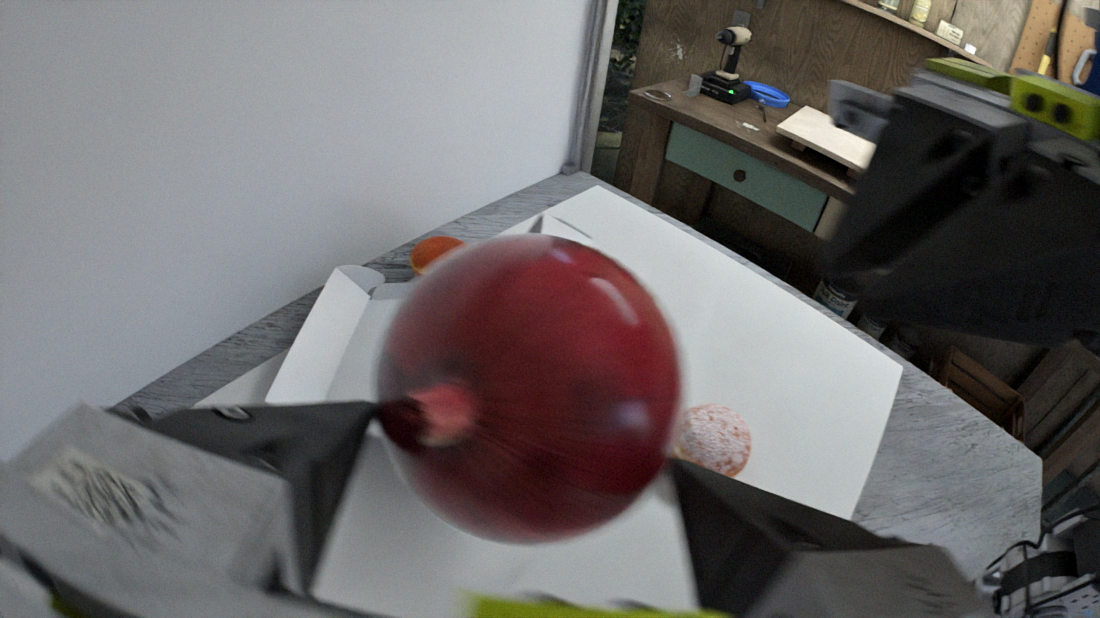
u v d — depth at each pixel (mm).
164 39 329
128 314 430
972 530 445
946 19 1148
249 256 536
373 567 393
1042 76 92
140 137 360
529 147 838
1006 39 1030
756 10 1597
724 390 593
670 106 1396
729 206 2108
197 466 59
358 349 572
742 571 89
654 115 1495
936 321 87
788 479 503
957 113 104
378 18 498
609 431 100
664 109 1409
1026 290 74
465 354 101
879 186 109
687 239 827
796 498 485
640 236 816
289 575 67
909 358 1641
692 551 112
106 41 284
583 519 106
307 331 537
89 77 288
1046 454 1019
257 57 417
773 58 1656
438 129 667
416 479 110
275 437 82
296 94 477
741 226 2114
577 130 901
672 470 136
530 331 101
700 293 725
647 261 767
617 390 101
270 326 586
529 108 783
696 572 106
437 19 559
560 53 762
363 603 366
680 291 723
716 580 96
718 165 1414
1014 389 1457
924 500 481
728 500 104
